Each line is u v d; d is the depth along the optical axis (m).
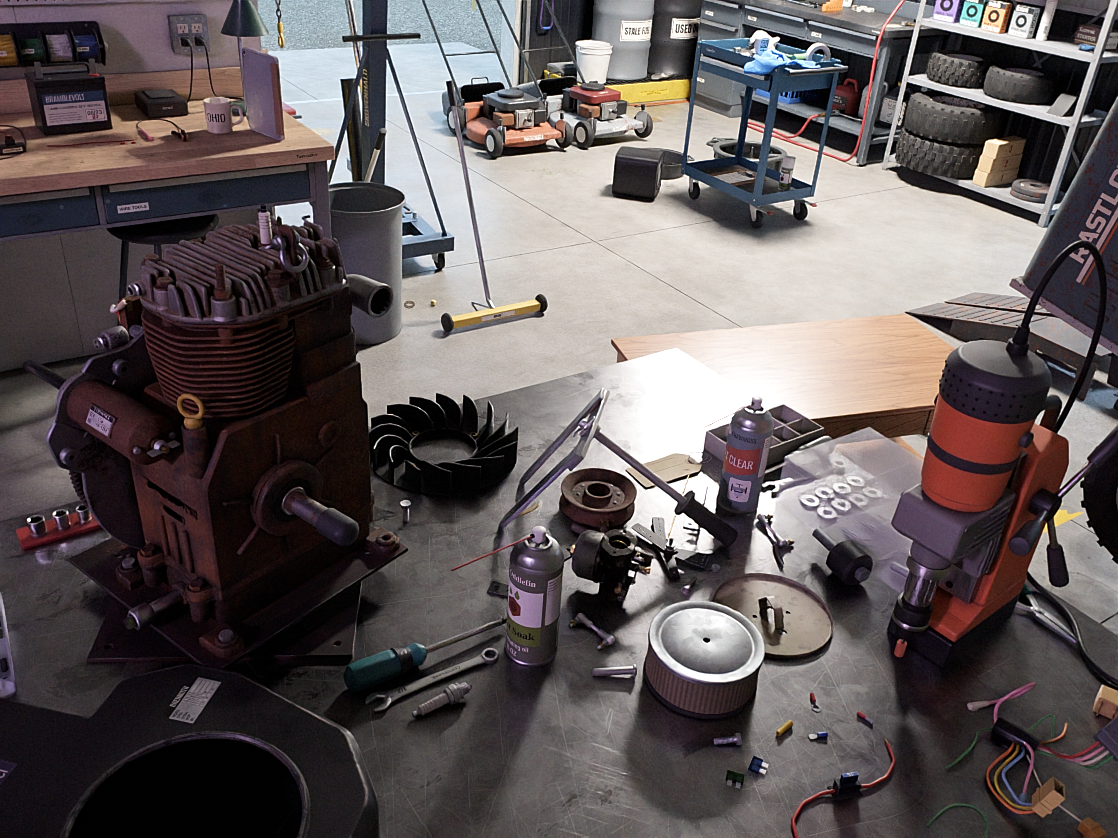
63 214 2.754
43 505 2.870
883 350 3.064
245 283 1.030
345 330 1.167
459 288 4.401
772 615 1.317
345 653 1.199
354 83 3.938
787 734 1.142
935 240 5.366
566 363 3.847
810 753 1.120
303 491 1.158
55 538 1.352
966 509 1.093
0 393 3.387
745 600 1.338
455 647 1.228
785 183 5.393
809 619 1.313
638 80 7.699
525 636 1.184
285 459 1.144
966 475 1.067
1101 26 5.463
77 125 2.988
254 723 0.948
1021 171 6.197
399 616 1.270
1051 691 1.229
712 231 5.260
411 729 1.113
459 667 1.192
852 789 1.069
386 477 1.530
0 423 3.226
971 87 5.982
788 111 7.038
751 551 1.434
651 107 7.594
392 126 6.648
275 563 1.196
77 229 2.793
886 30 6.063
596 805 1.042
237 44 3.430
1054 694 1.225
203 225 3.099
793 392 2.790
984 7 5.781
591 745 1.110
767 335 3.104
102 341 1.096
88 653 1.180
